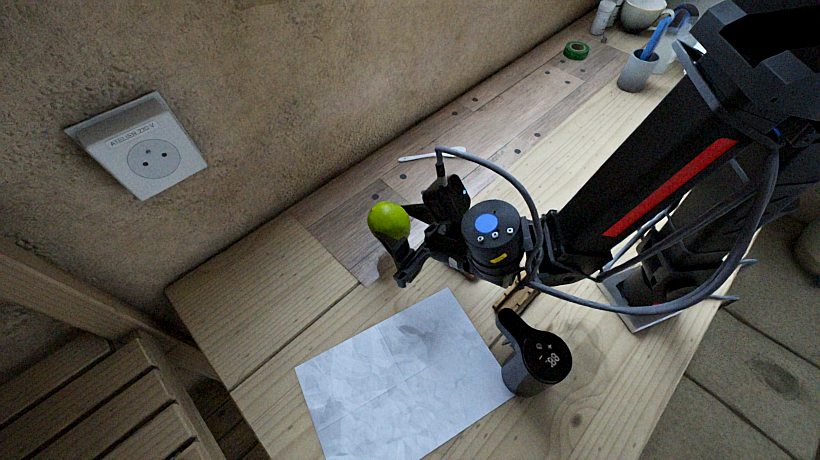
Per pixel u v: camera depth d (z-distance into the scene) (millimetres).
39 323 452
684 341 492
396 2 554
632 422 435
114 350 472
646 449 1167
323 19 477
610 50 923
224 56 418
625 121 762
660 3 937
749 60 197
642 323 491
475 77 827
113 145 345
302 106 531
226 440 730
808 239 1501
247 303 521
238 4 384
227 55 420
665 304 291
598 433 428
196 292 531
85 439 404
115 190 410
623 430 430
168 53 366
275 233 593
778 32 233
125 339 486
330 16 481
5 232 374
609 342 491
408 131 741
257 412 439
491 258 351
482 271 387
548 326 503
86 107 344
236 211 559
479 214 359
